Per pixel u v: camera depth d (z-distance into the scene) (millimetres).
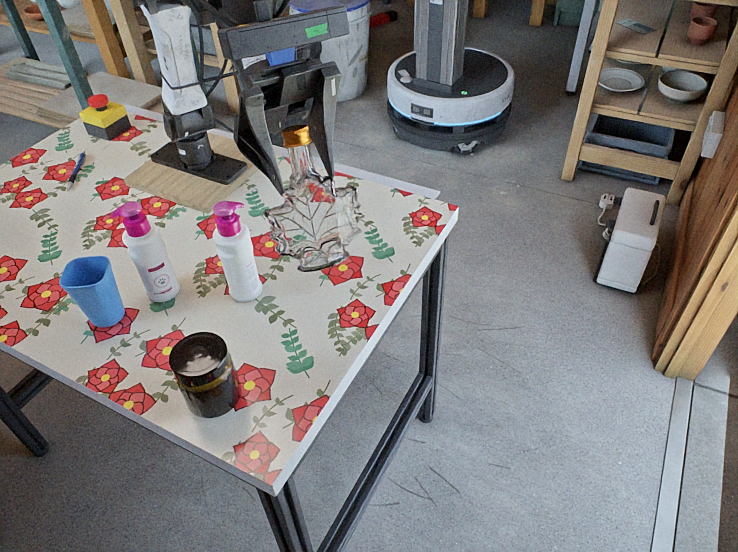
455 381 1633
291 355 837
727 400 1560
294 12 2550
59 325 894
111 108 1266
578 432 1507
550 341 1721
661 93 2119
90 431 1560
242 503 1404
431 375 1381
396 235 1016
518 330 1755
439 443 1499
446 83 2271
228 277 883
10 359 1744
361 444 1505
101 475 1469
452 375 1647
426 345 1325
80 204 1112
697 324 1458
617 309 1801
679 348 1534
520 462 1454
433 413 1535
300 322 881
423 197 1091
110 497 1427
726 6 2145
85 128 1315
